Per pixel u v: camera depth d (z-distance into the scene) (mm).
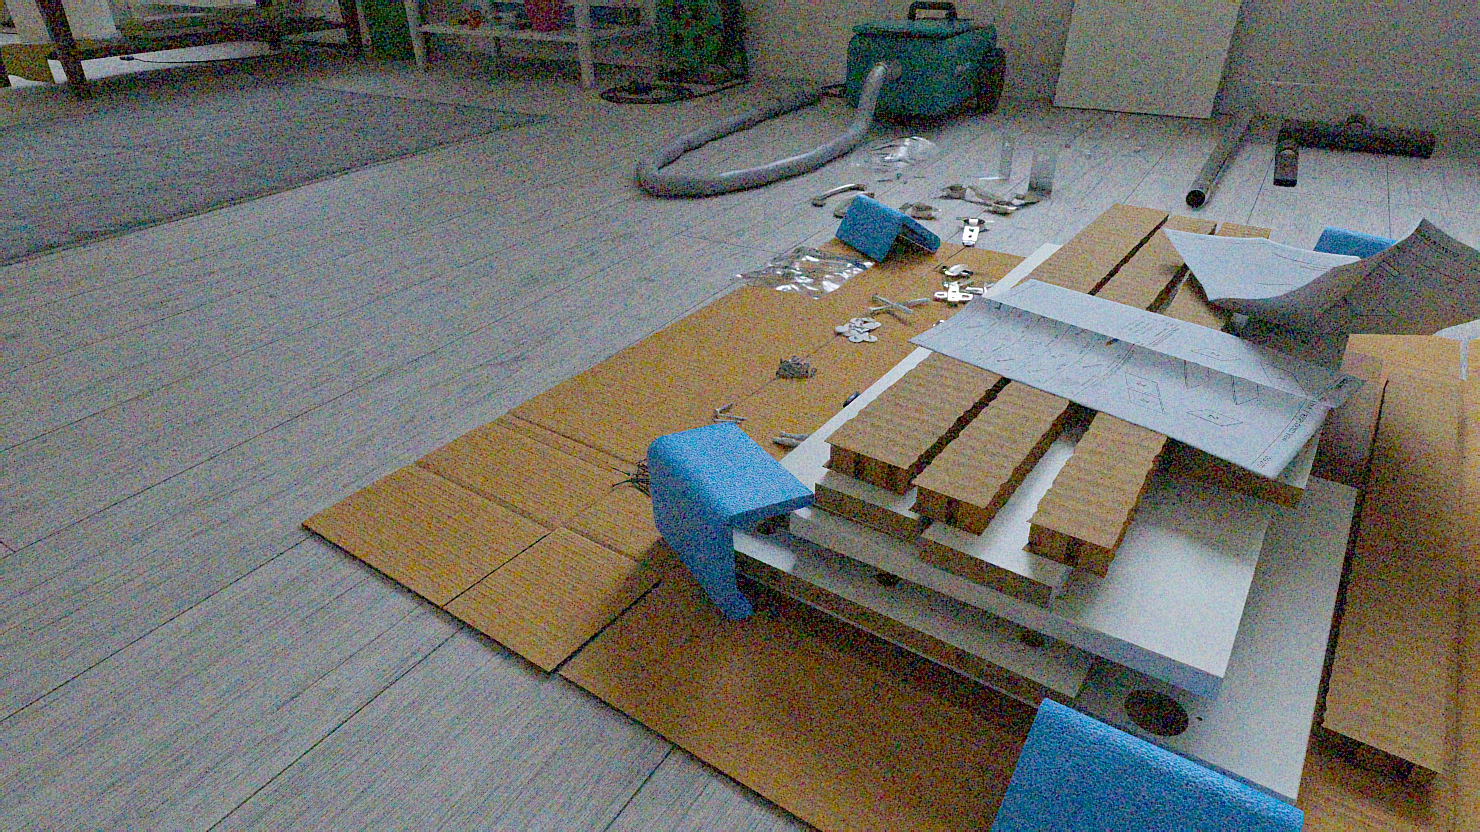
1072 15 2193
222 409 936
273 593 679
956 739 543
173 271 1308
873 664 594
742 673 593
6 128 2231
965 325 790
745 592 659
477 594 666
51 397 966
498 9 3054
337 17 3689
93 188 1711
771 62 2728
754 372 980
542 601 658
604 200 1595
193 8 4188
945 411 658
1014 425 638
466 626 644
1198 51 2072
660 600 657
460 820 505
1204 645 505
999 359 731
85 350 1071
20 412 938
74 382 997
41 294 1236
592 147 1959
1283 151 1824
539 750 547
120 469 836
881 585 609
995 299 834
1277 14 2026
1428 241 704
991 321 791
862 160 1817
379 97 2528
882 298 1138
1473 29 1863
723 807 510
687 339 1058
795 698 573
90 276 1296
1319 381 698
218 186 1708
